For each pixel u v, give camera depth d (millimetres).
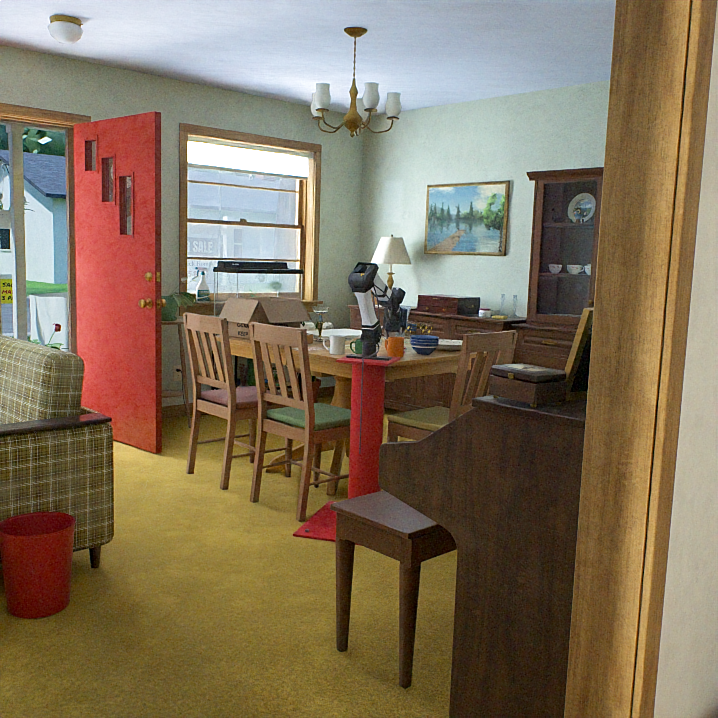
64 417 2970
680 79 1296
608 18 3870
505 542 1747
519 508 1713
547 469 1654
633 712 1443
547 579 1673
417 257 6499
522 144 5685
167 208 5658
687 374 1439
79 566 3090
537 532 1683
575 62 4744
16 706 2141
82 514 2974
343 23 4098
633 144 1362
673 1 1295
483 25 4054
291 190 6581
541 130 5562
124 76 5321
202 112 5759
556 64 4807
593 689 1495
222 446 5057
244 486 4212
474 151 6001
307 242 6657
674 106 1306
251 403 4170
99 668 2348
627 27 1355
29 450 2803
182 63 5096
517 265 5788
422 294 6487
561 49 4463
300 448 4481
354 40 4416
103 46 4729
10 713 2108
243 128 6017
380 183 6750
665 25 1307
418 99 6012
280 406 4304
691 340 1433
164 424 5636
